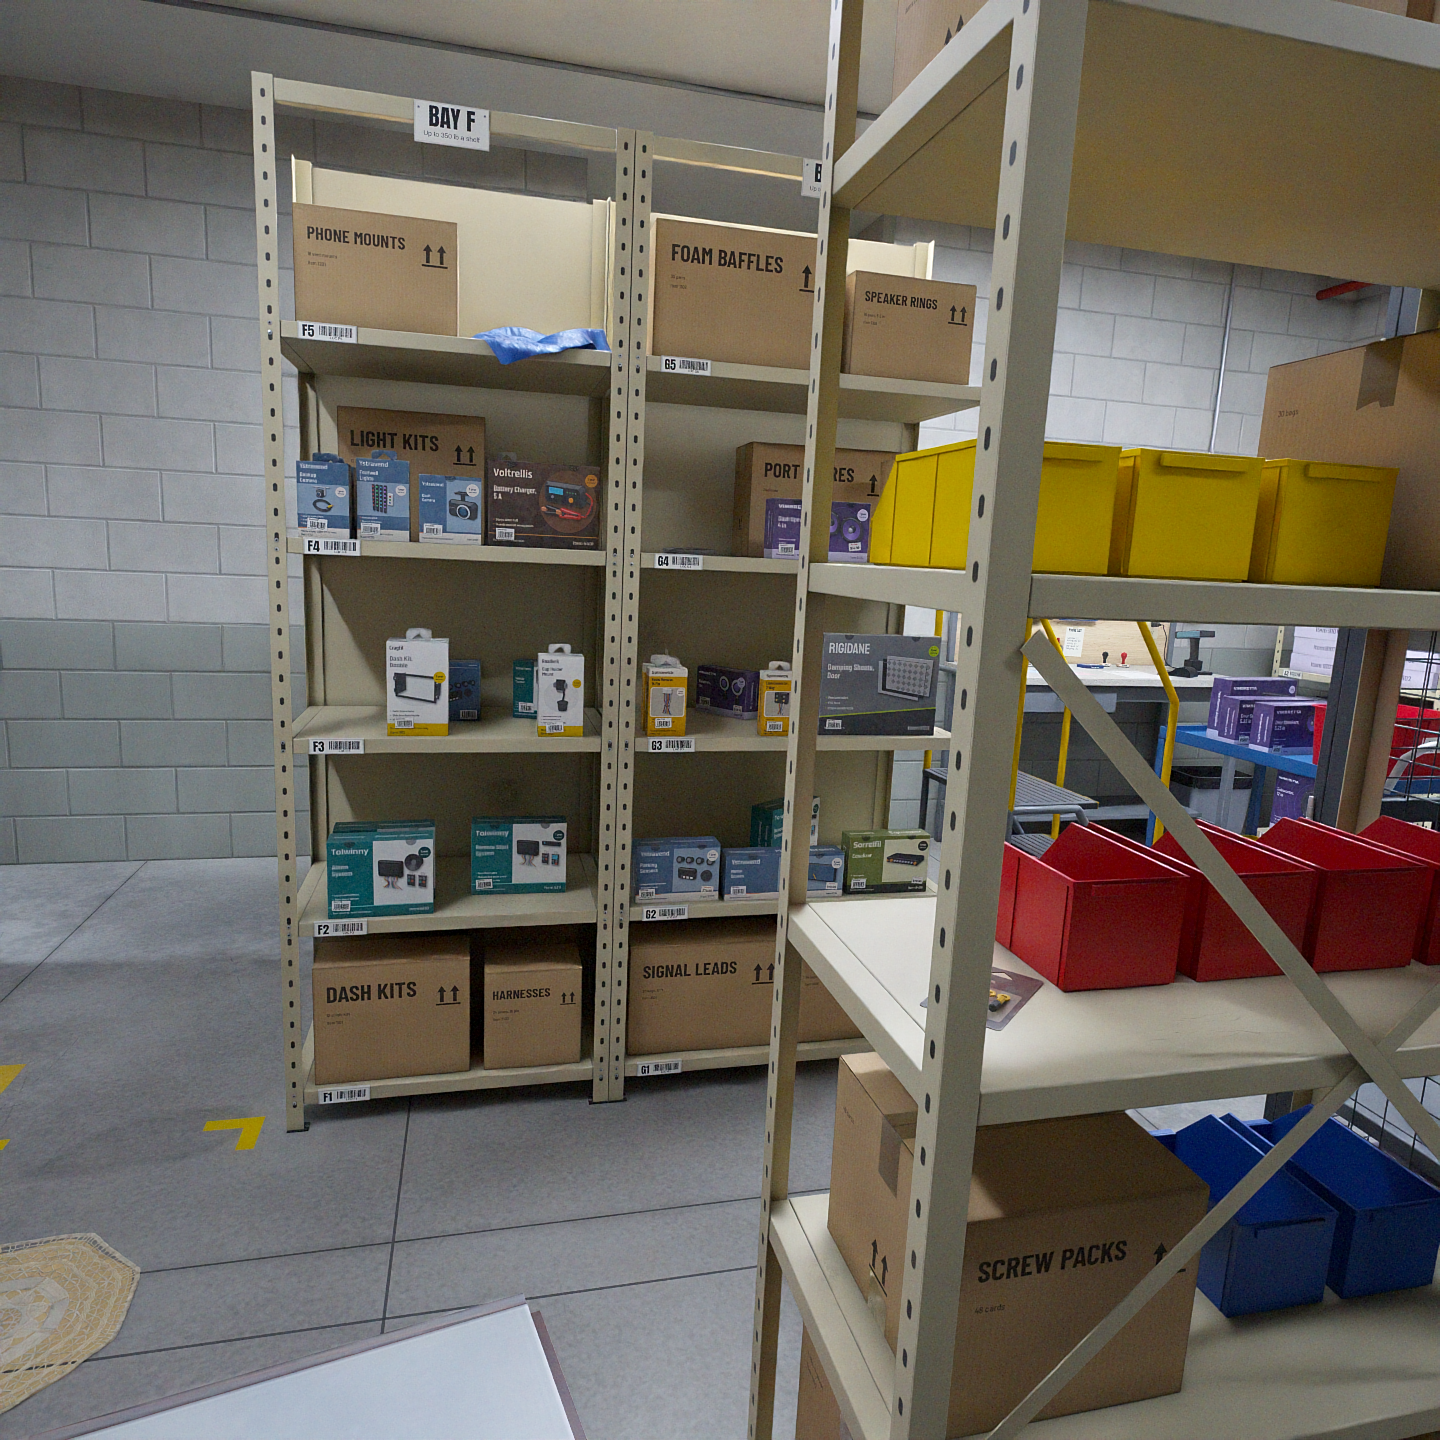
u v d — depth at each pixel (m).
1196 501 0.953
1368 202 1.024
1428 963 1.138
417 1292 1.806
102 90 3.575
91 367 3.720
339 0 2.912
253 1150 2.199
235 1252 1.885
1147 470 0.935
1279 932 0.864
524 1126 2.336
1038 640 0.755
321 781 2.587
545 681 2.250
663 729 2.341
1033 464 0.732
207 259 3.749
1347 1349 1.111
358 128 3.793
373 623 2.559
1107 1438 0.983
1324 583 1.000
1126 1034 0.938
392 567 2.546
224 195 3.725
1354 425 1.086
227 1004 2.873
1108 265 4.639
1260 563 0.997
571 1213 2.039
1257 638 5.219
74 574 3.829
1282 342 4.938
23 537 3.766
